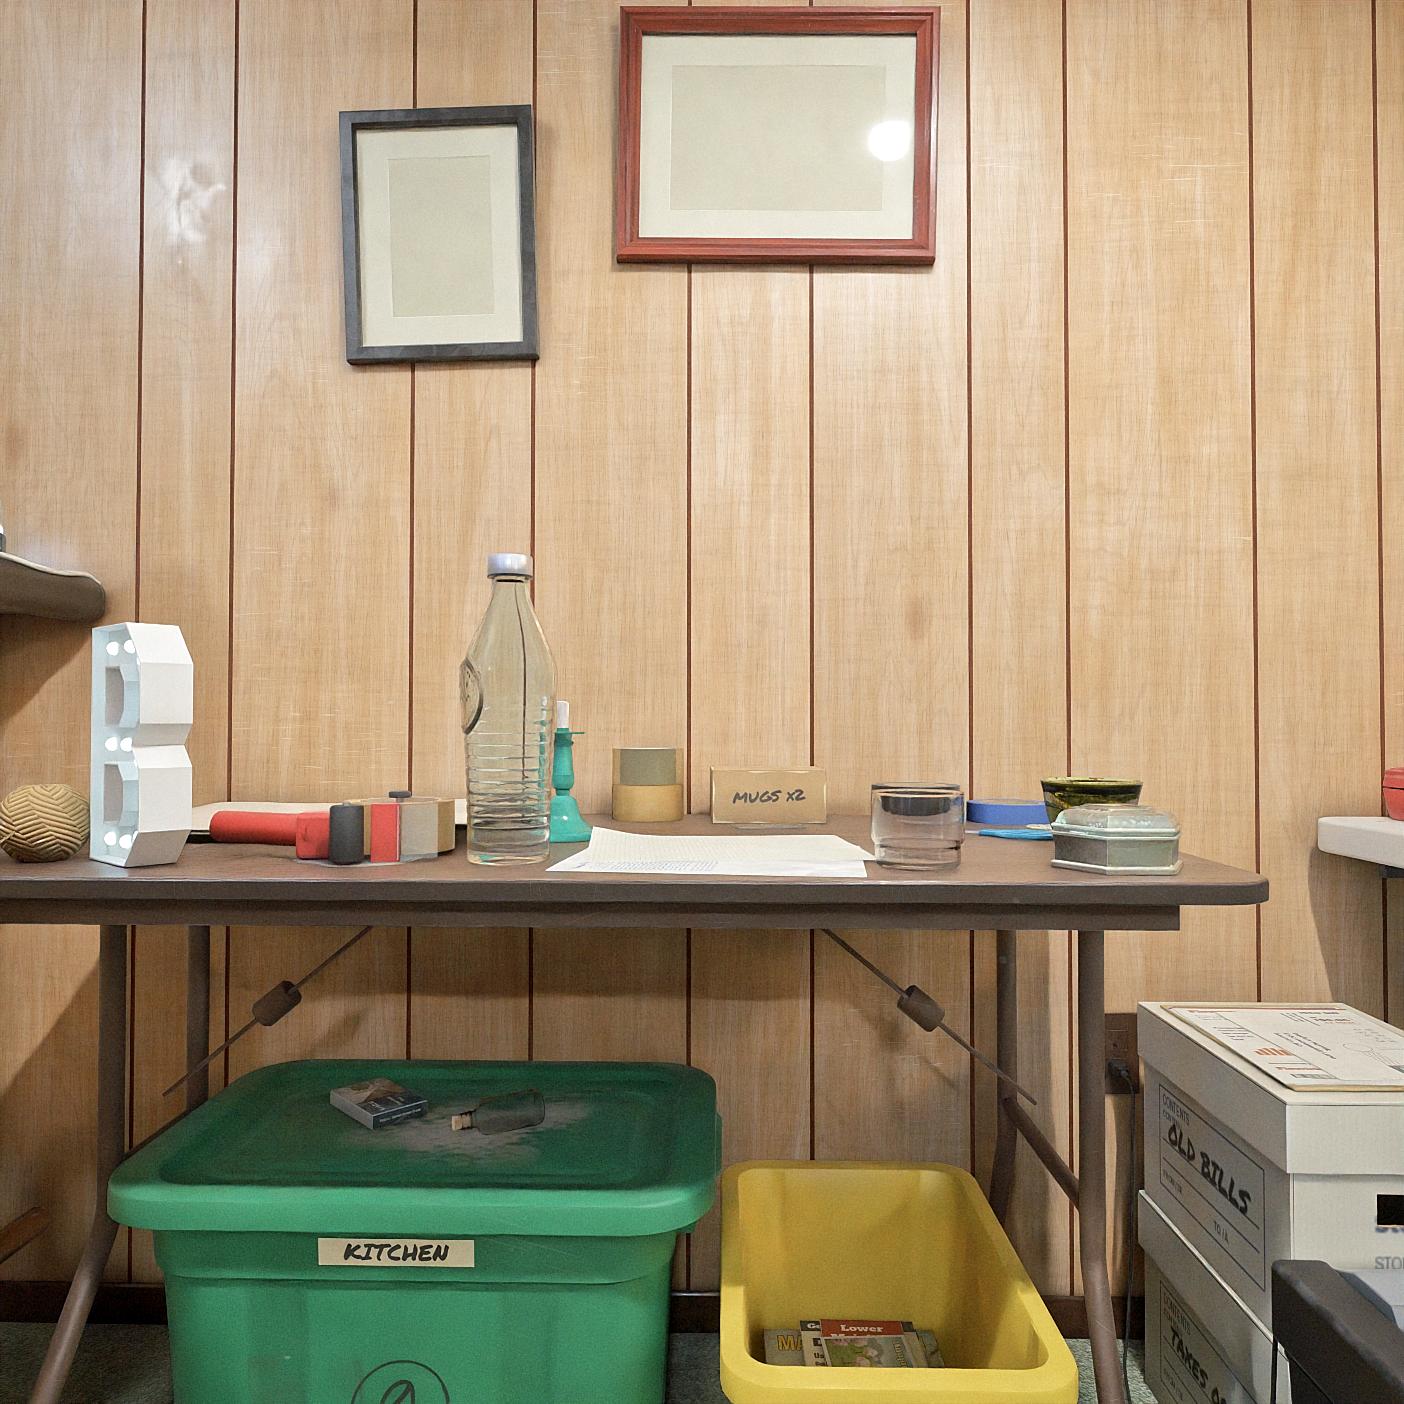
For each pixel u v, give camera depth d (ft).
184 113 4.963
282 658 4.900
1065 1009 4.780
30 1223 4.588
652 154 4.870
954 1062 4.787
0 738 4.925
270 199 4.945
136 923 2.971
